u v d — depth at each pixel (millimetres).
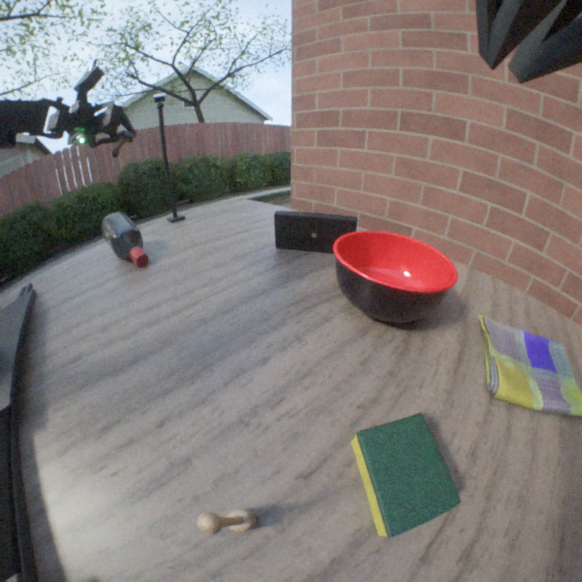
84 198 2344
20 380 187
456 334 303
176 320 334
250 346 296
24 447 112
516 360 231
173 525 114
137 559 74
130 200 2916
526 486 97
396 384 242
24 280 1661
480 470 137
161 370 255
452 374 244
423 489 119
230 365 269
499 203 439
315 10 413
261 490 153
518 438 148
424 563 77
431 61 348
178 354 279
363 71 497
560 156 235
